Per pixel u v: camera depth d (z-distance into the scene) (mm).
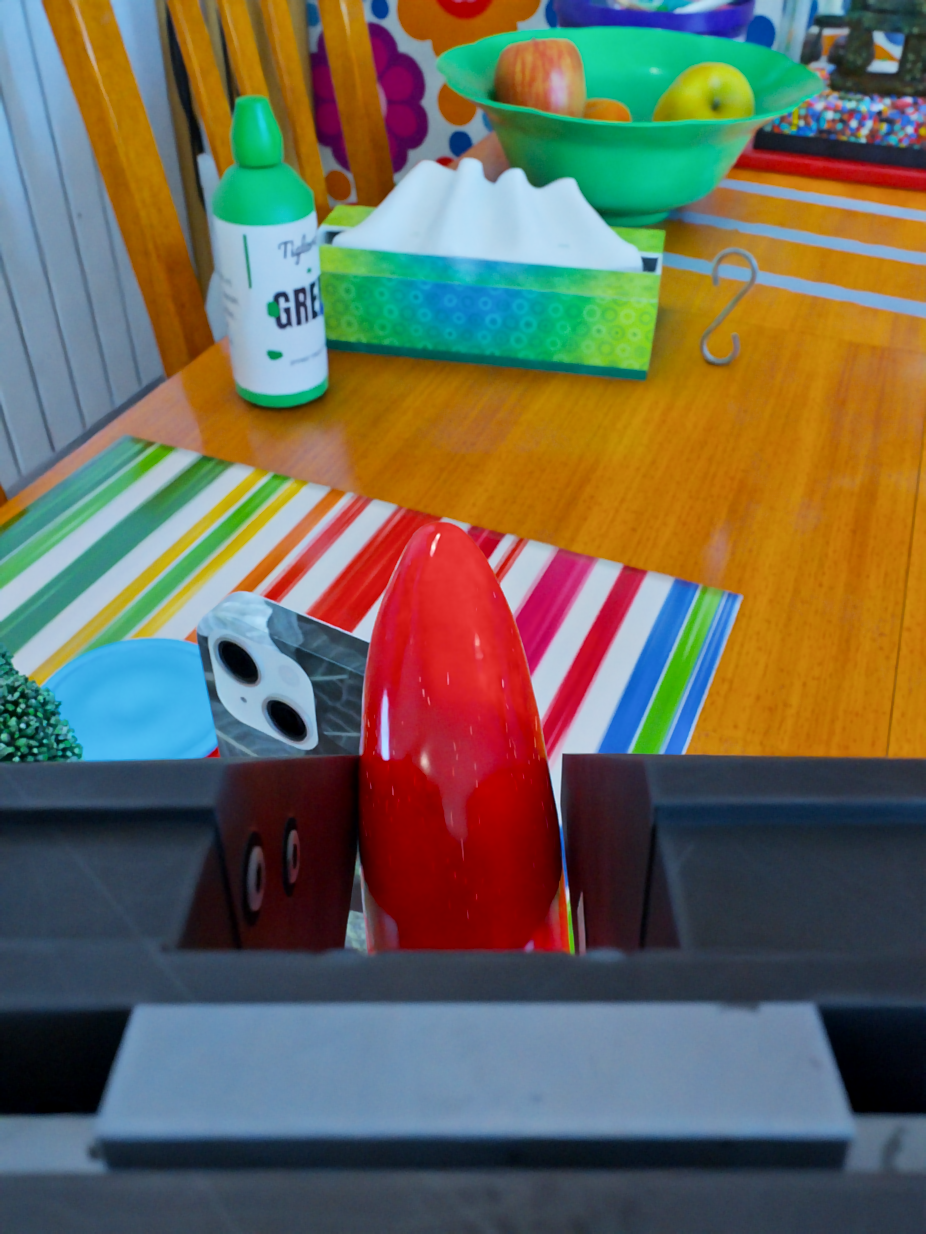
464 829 152
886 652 471
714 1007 62
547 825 159
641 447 603
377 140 1035
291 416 623
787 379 669
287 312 588
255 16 1530
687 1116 56
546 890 156
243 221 554
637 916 88
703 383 663
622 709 439
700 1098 57
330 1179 53
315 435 606
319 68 1589
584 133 752
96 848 79
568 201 704
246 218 553
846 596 501
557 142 783
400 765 155
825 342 711
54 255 1395
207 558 514
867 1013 62
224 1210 52
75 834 80
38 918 73
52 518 537
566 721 434
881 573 516
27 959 66
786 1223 51
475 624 161
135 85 740
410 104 1572
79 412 1531
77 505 547
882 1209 52
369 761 160
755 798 79
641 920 86
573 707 440
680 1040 60
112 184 756
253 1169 57
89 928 72
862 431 621
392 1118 56
